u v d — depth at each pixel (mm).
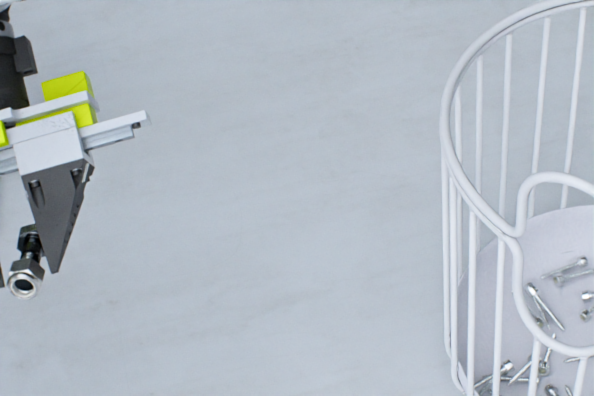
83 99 983
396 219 1346
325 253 1319
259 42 1519
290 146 1413
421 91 1464
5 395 1217
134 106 1456
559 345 1008
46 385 1224
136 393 1217
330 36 1524
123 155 1409
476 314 1247
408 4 1557
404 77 1478
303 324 1264
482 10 1549
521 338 1241
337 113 1444
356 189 1373
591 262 1291
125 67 1497
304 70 1488
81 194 1001
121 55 1510
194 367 1235
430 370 1228
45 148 980
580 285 1279
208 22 1543
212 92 1468
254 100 1459
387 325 1262
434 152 1404
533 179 916
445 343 1192
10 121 984
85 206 1364
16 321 1271
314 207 1358
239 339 1254
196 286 1296
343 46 1512
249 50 1511
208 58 1503
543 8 1130
